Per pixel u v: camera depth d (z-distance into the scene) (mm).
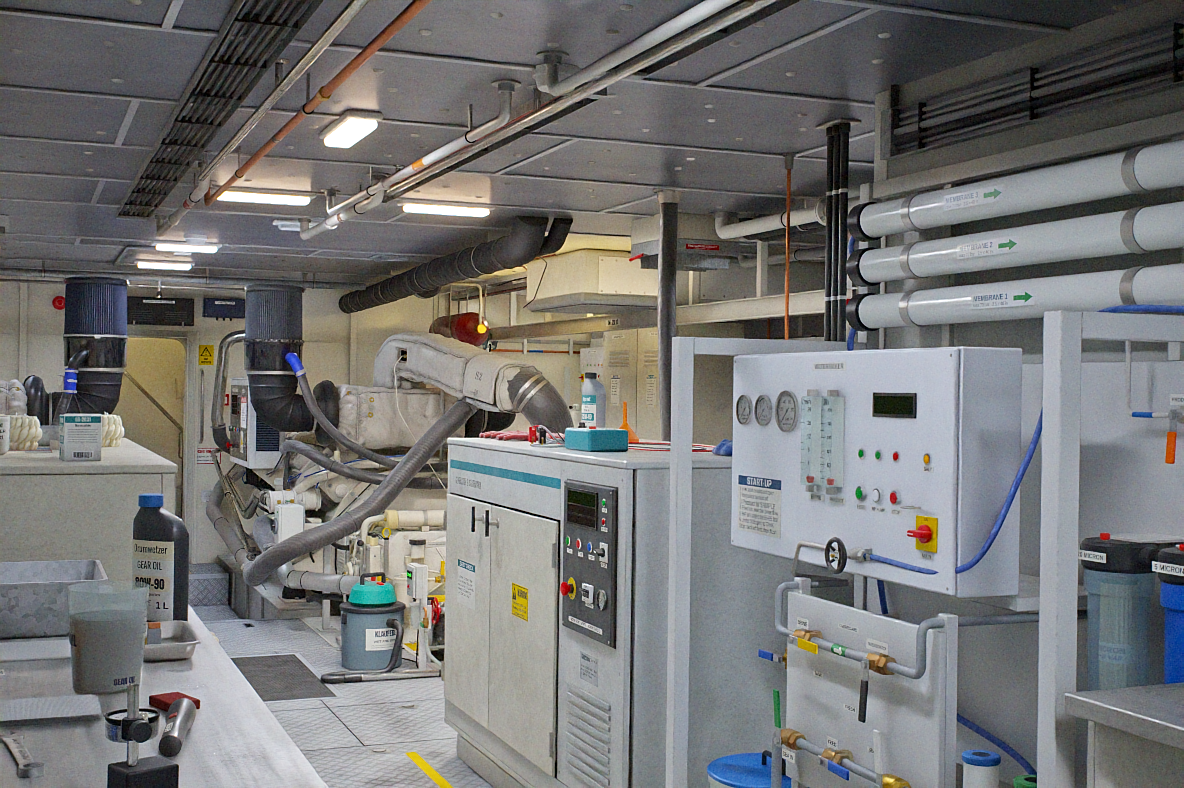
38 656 2270
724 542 3663
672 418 3308
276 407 8020
